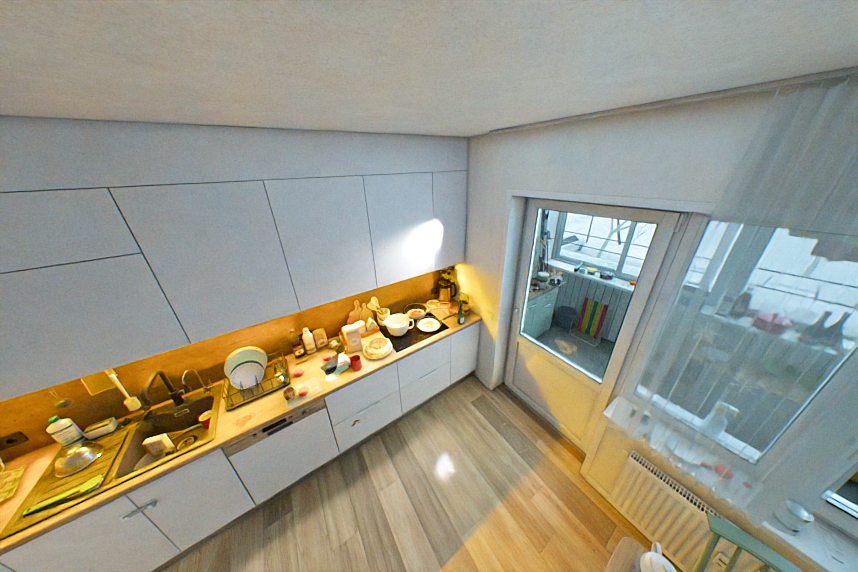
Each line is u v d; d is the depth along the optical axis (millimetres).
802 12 408
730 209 1001
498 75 654
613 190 1321
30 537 1089
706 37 483
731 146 963
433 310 2676
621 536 1635
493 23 411
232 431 1493
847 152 778
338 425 1924
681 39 488
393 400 2195
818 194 836
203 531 1567
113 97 734
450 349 2433
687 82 768
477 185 2140
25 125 929
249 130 1289
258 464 1636
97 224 1102
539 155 1614
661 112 1100
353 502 1843
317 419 1791
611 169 1306
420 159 1895
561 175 1528
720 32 466
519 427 2329
